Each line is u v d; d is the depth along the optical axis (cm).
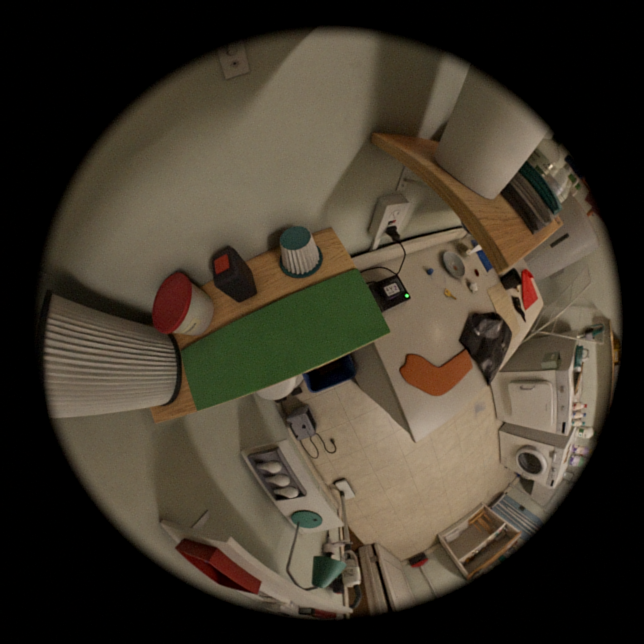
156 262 18.0
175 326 19.7
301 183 20.1
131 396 13.5
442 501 94.6
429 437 117.0
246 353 26.5
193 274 26.1
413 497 100.6
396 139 13.2
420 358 45.5
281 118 9.5
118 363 11.8
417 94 6.7
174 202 12.4
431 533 78.8
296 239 24.5
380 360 47.3
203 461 33.4
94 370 7.2
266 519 35.7
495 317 48.8
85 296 9.0
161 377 20.7
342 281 29.1
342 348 26.7
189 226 17.2
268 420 93.8
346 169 19.9
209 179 12.9
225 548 7.7
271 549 23.3
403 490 104.1
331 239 31.9
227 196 16.7
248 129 9.3
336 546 45.4
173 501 14.5
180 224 15.8
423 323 48.5
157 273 19.8
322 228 32.3
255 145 11.7
